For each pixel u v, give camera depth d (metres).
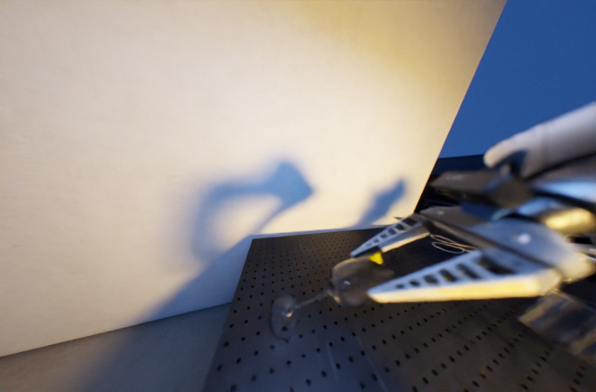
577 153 0.093
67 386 0.418
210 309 0.681
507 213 0.106
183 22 0.338
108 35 0.309
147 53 0.336
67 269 0.437
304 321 0.236
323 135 0.561
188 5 0.331
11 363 0.454
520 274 0.084
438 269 0.110
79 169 0.368
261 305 0.265
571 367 0.203
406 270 0.399
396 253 0.491
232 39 0.376
